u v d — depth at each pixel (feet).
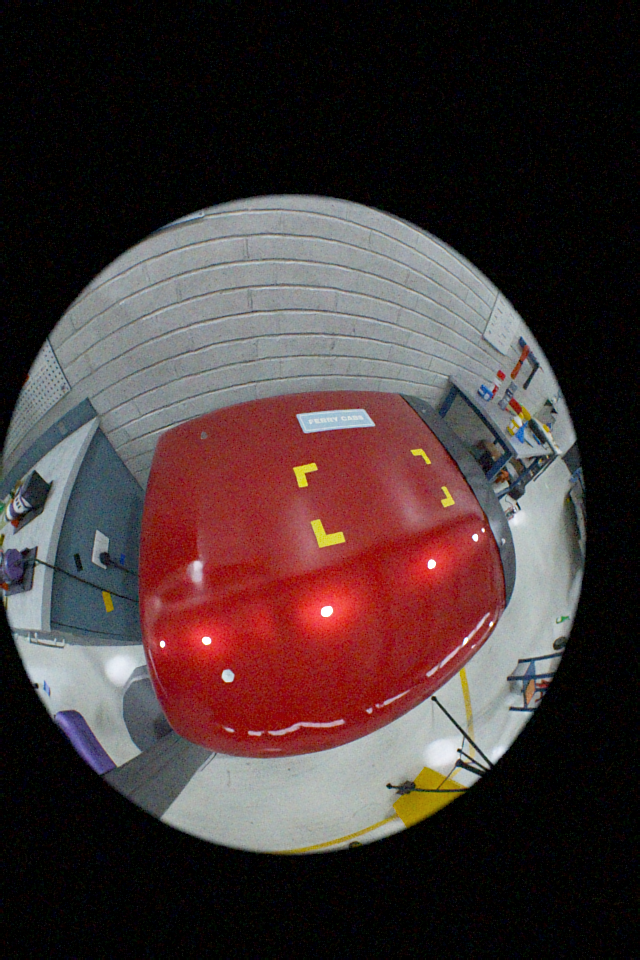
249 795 1.868
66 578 1.078
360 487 1.328
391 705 0.854
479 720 2.180
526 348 1.350
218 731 0.809
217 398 2.316
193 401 2.219
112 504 2.075
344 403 1.809
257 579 1.082
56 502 1.059
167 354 1.579
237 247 0.851
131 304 0.908
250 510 1.252
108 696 2.365
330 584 1.060
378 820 1.351
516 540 4.390
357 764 2.234
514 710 1.796
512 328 1.224
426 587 1.055
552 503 5.754
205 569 1.125
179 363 1.733
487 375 2.481
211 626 0.994
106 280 0.514
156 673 0.907
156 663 0.925
